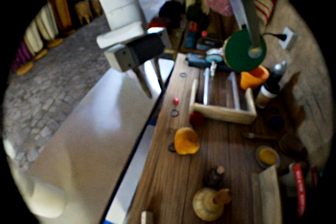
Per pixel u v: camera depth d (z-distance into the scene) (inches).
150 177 15.96
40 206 11.14
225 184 15.57
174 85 25.41
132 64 11.60
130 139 20.21
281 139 18.23
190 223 13.28
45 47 101.10
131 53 11.09
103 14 143.63
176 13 70.02
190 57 28.49
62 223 13.53
